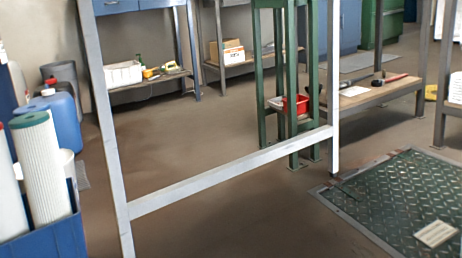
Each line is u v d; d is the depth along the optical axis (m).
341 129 2.184
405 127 2.106
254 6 1.850
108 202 1.701
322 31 3.860
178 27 3.350
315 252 1.229
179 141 2.306
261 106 1.995
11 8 2.761
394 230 1.292
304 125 1.751
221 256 1.263
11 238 1.075
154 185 1.800
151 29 3.312
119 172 1.124
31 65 2.889
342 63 3.793
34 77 2.915
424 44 2.089
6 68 1.717
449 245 1.201
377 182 1.595
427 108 2.343
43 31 2.886
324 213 1.425
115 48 3.184
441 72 1.733
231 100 3.033
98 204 1.696
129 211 1.166
